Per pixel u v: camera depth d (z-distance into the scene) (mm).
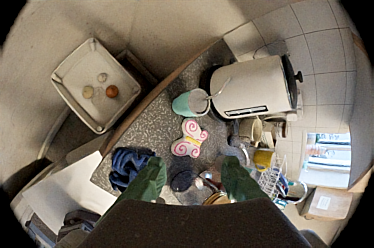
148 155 241
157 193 83
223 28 350
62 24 164
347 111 137
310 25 122
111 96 461
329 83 179
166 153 263
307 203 630
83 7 185
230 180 81
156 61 795
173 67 741
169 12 401
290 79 144
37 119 321
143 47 736
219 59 358
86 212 228
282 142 585
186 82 291
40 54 155
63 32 199
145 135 239
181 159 283
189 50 546
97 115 459
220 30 364
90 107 440
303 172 739
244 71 208
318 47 148
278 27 213
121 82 516
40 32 93
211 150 335
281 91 157
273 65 153
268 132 417
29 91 183
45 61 204
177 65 701
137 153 229
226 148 371
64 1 90
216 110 301
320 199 396
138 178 86
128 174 201
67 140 715
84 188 249
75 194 226
